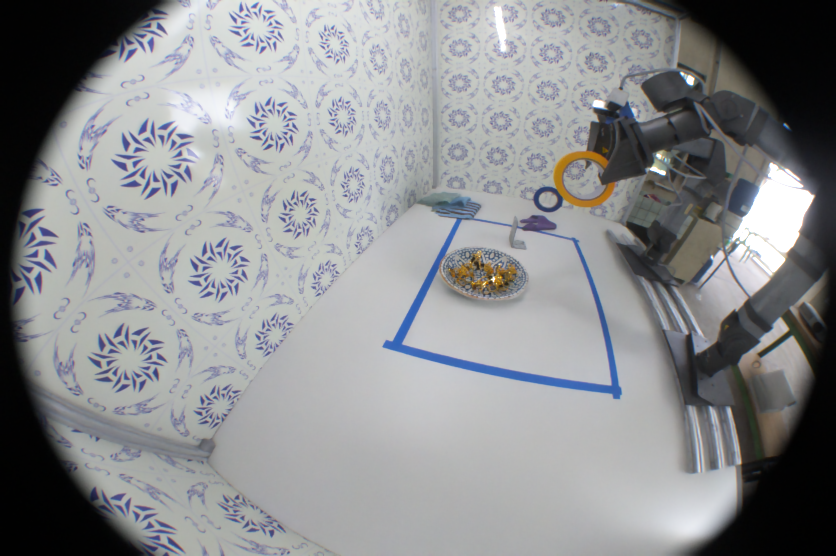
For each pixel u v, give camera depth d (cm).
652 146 18.3
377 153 50.9
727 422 13.4
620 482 15.5
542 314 41.5
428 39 47.0
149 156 10.1
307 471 20.7
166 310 16.5
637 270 48.1
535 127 67.3
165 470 9.9
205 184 17.7
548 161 75.9
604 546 8.6
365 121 41.3
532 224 70.7
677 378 24.8
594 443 21.4
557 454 21.4
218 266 22.9
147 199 11.8
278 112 22.1
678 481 11.4
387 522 16.0
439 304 44.6
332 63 24.7
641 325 36.7
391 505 18.0
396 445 24.7
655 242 43.8
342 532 14.4
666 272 47.4
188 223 17.4
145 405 12.6
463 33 44.8
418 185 84.5
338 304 45.1
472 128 76.8
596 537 10.2
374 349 37.0
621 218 78.4
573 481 17.8
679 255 128.9
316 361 34.8
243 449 21.4
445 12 38.3
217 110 14.3
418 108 62.2
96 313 8.4
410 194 79.6
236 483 16.9
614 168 24.2
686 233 115.8
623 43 25.6
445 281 45.5
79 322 6.5
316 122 29.5
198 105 12.0
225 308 25.1
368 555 12.1
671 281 44.0
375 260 56.5
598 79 41.8
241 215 24.3
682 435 17.0
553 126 64.0
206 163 16.7
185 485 10.1
